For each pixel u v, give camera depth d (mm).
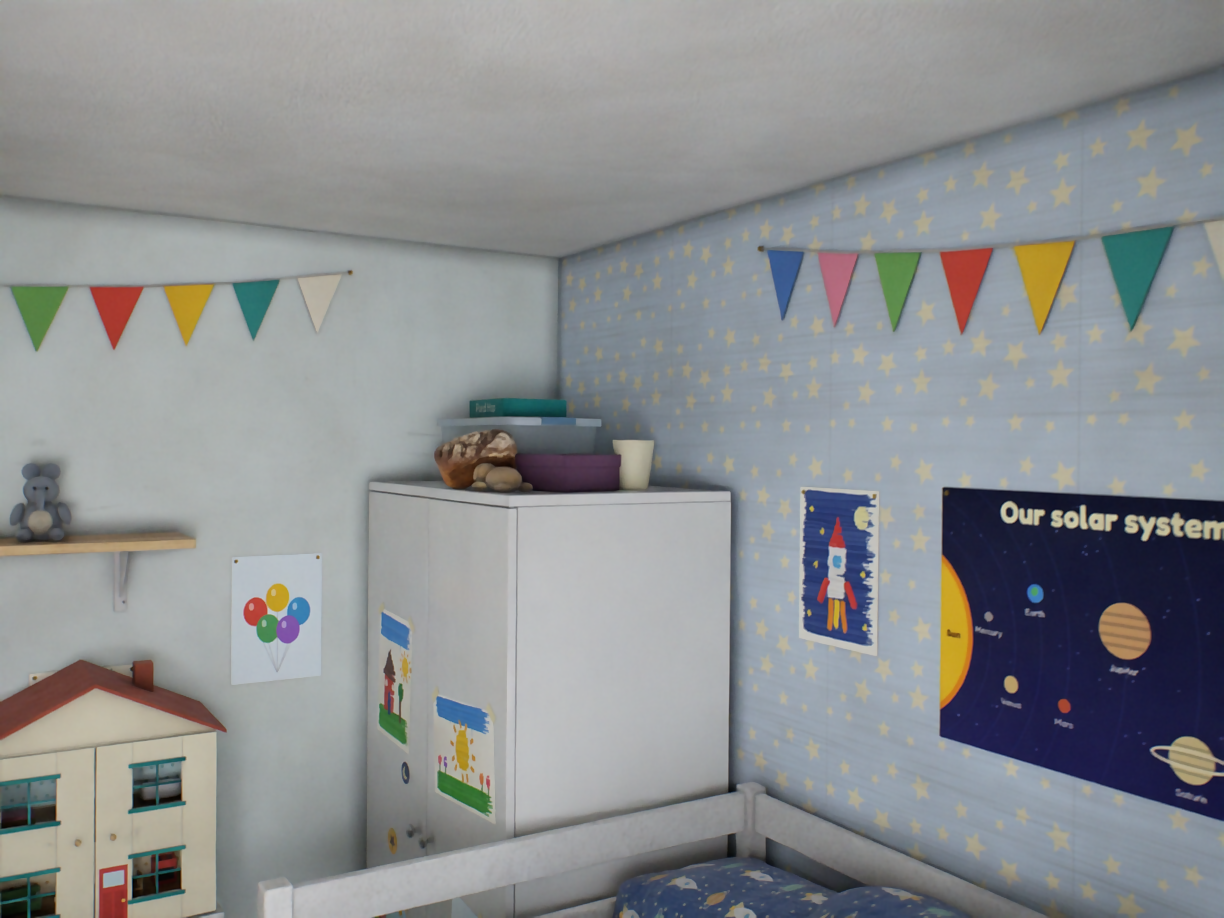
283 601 2566
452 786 2217
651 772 2179
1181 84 1469
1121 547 1540
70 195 2231
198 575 2465
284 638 2569
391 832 2516
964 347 1779
